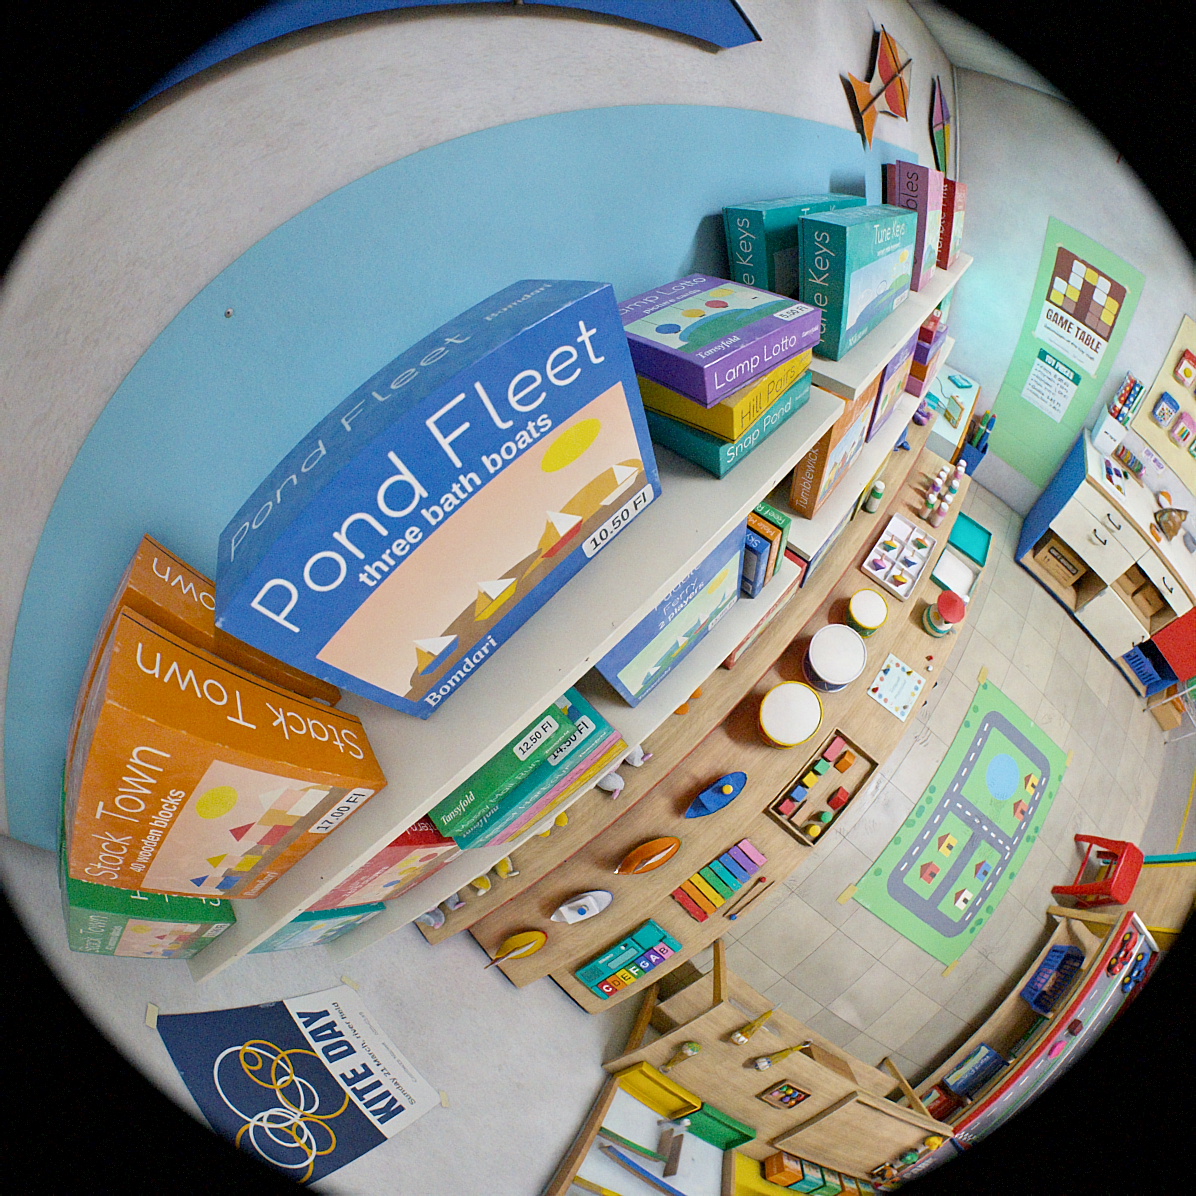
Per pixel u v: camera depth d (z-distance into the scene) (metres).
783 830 0.992
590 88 0.149
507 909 0.886
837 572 0.947
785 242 0.315
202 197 0.063
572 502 0.254
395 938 0.648
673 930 0.909
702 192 0.288
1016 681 1.290
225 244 0.102
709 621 0.572
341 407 0.181
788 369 0.281
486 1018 0.568
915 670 1.094
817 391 0.342
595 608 0.286
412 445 0.157
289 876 0.223
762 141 0.255
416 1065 0.304
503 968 0.780
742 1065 0.473
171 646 0.131
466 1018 0.531
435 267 0.218
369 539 0.168
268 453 0.218
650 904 0.827
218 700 0.149
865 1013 0.750
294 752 0.185
